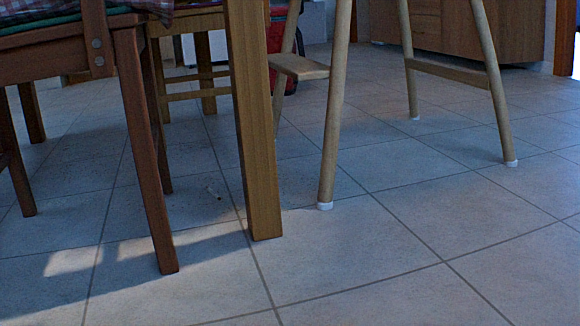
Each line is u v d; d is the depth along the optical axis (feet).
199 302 2.124
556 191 2.909
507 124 3.323
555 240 2.317
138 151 2.096
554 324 1.681
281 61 3.499
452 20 8.028
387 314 1.936
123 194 3.490
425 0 8.783
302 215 2.950
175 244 2.687
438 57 9.630
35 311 2.039
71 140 5.233
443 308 1.924
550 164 3.387
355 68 8.653
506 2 6.758
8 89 9.620
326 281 2.229
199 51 5.509
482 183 3.175
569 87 6.187
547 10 7.067
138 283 2.296
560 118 4.624
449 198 2.996
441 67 3.903
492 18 6.889
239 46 2.240
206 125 5.336
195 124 5.425
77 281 2.317
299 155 4.074
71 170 4.147
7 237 2.838
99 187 3.668
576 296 1.822
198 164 4.043
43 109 7.530
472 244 2.410
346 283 2.197
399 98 5.964
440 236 2.535
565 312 1.736
